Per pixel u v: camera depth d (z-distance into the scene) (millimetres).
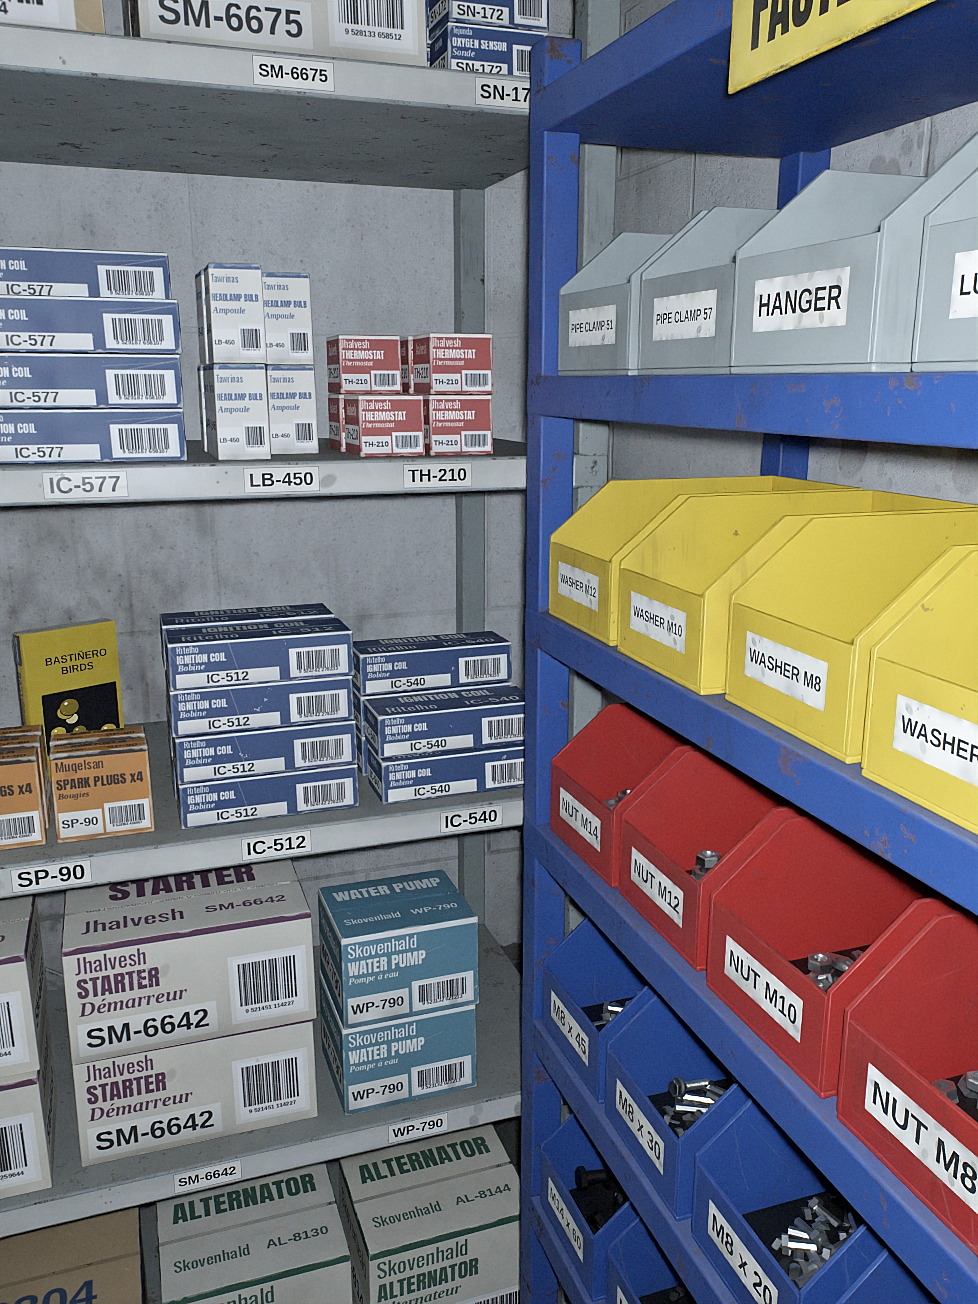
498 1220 1383
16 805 1077
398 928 1236
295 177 1374
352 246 1458
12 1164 1138
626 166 1435
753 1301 773
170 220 1378
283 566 1525
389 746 1197
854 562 759
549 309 975
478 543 1571
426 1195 1422
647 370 823
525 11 1064
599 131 939
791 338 633
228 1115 1231
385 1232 1361
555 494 1018
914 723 564
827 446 1081
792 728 679
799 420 624
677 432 1362
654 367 812
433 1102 1294
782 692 686
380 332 1496
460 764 1219
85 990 1130
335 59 984
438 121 1077
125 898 1222
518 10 1062
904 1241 594
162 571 1472
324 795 1176
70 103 1013
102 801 1103
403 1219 1382
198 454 1144
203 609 1502
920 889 851
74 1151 1213
